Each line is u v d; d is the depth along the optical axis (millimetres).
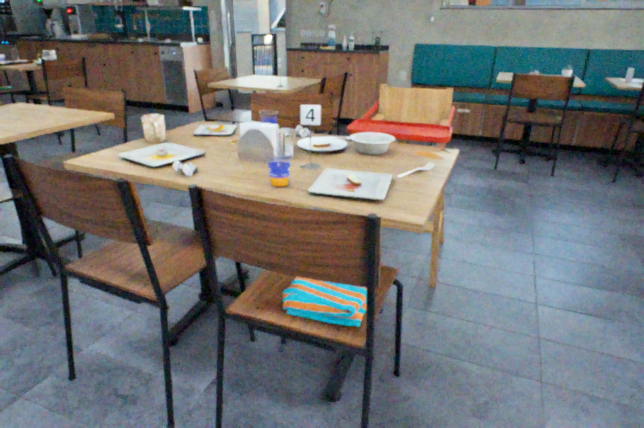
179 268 1423
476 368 1650
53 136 4834
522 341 1795
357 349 1104
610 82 3878
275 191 1230
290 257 1011
